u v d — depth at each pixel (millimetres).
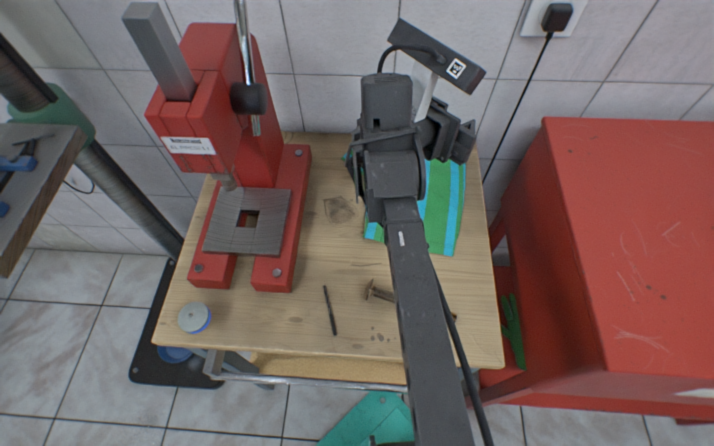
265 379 688
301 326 663
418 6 628
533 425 1267
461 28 655
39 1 668
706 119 787
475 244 735
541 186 748
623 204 642
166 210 1286
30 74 684
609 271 582
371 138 418
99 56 760
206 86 456
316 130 898
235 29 519
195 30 514
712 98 741
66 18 693
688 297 558
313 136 890
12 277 1597
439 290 347
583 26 636
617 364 513
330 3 634
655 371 508
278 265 675
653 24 625
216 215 714
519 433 1256
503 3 613
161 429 1292
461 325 656
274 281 659
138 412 1320
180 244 1268
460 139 530
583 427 1260
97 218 1374
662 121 735
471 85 415
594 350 547
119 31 708
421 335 277
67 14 686
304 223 770
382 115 430
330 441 1248
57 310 1518
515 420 1276
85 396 1352
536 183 772
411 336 276
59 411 1329
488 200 1097
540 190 752
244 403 1326
